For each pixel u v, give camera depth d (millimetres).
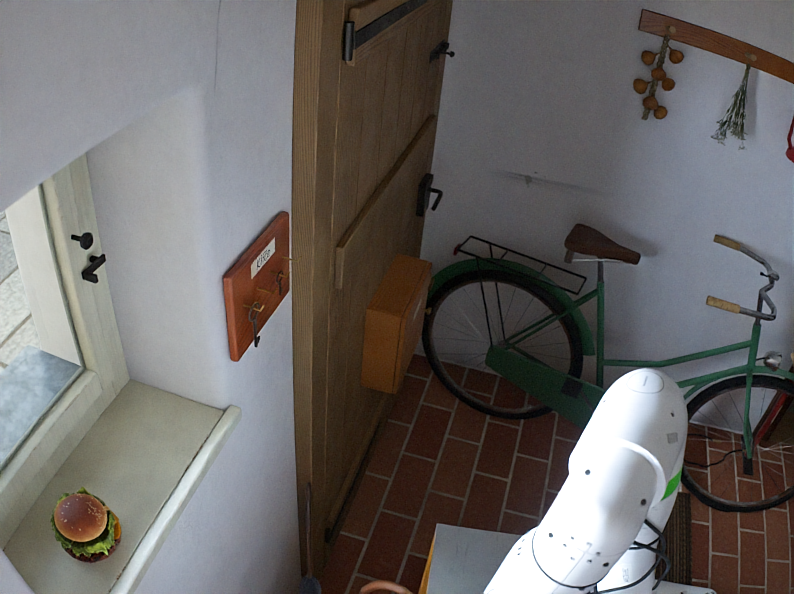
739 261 2340
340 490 2072
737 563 2215
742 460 2675
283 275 1105
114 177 871
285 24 939
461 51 2210
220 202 904
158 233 908
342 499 2044
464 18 2135
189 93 754
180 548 1026
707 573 2187
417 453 2615
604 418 742
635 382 779
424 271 1962
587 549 633
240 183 951
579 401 2487
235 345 1042
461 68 2248
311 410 1494
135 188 871
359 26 1072
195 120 786
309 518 1329
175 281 954
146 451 1008
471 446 2668
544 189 2431
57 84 507
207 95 783
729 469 2630
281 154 1073
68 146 552
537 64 2159
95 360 989
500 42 2150
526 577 736
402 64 1504
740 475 2601
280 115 1024
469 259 2529
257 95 922
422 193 2111
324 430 1661
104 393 1056
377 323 1811
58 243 852
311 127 1073
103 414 1058
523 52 2148
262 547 1514
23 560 796
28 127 488
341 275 1394
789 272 2287
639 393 757
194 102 770
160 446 1021
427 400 2859
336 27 1023
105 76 574
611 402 766
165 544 964
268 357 1261
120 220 915
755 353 2098
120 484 948
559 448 2692
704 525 2381
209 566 1180
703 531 2356
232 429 1090
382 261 1848
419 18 1463
